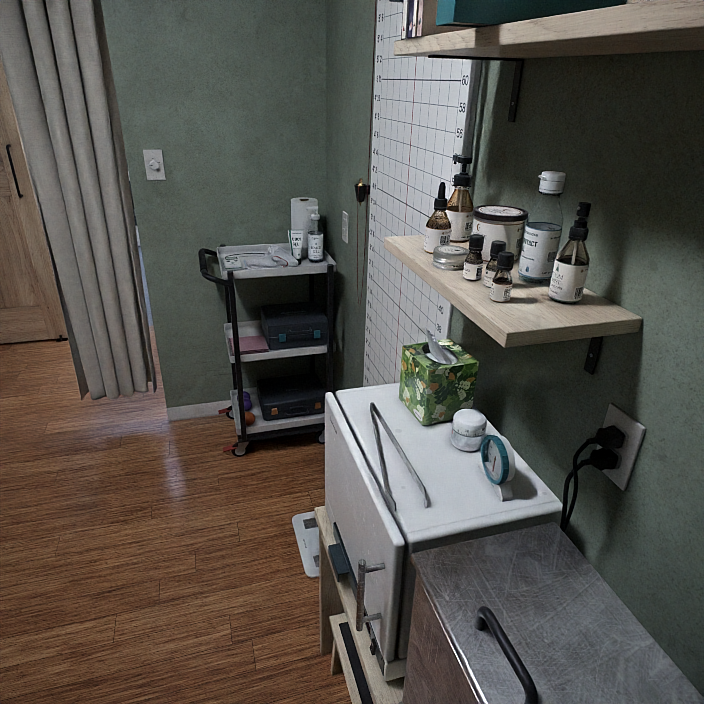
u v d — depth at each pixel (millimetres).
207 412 2665
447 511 851
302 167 2282
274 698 1468
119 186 2208
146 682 1498
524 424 1039
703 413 655
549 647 595
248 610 1708
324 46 2101
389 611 861
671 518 720
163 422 2620
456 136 1153
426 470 940
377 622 939
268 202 2307
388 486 900
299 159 2264
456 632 608
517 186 976
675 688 558
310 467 2343
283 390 2498
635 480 775
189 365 2540
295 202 2181
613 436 769
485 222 897
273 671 1534
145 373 2483
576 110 809
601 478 844
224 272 1994
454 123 1156
